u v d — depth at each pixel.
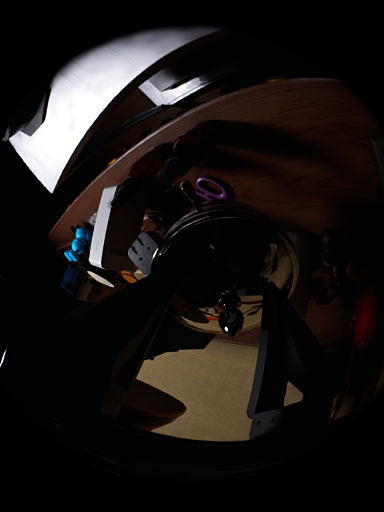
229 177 0.259
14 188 2.550
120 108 0.921
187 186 0.107
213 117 0.186
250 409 0.069
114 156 0.457
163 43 0.080
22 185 2.290
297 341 0.064
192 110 0.186
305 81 0.088
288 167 0.206
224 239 0.101
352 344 0.227
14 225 1.627
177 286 0.104
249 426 0.275
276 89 0.120
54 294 5.166
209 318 0.120
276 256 0.103
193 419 0.358
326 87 0.077
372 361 0.183
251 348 0.435
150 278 0.080
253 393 0.075
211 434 0.299
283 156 0.196
